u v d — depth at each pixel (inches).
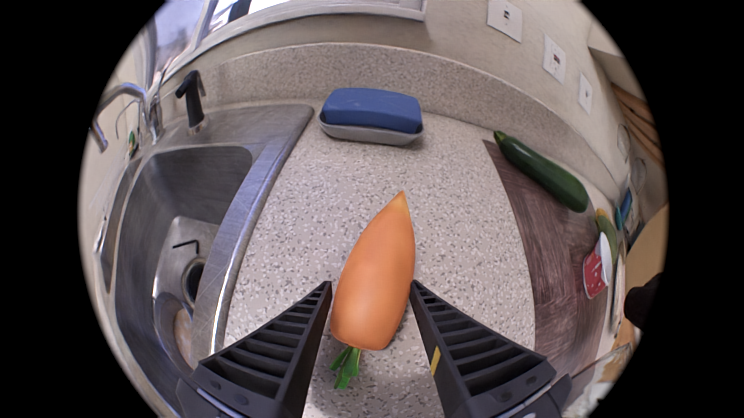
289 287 5.45
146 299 6.54
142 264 7.52
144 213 8.64
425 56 9.54
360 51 9.66
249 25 6.79
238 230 6.08
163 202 11.74
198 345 3.42
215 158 9.42
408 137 8.86
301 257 6.04
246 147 8.77
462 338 2.61
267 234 6.33
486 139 11.71
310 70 10.63
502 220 7.79
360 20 8.43
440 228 7.21
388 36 9.30
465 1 5.80
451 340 2.60
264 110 10.88
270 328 2.79
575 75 5.74
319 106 11.64
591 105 6.83
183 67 7.53
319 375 4.08
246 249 5.90
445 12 7.17
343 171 8.35
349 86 11.56
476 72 9.69
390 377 4.24
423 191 8.17
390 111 8.42
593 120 8.07
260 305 4.97
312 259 6.06
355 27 8.86
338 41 9.67
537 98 10.20
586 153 11.03
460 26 7.82
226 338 4.09
